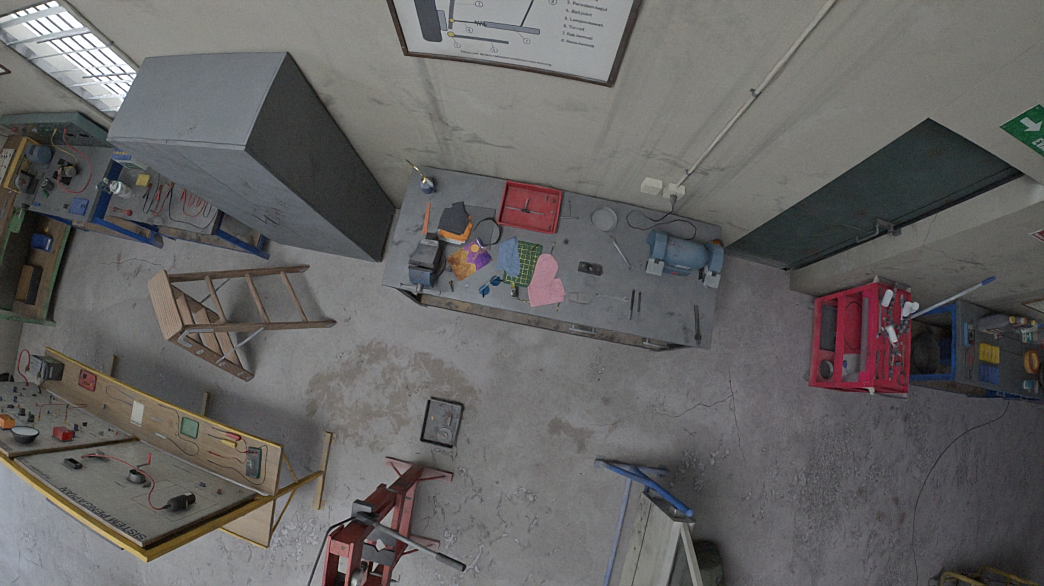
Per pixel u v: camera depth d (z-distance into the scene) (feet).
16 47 4.237
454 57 4.335
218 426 6.908
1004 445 8.911
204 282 9.861
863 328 7.368
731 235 7.564
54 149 7.624
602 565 8.706
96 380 7.002
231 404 9.314
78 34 4.599
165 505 4.606
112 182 7.249
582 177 6.756
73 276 9.909
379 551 6.400
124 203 7.685
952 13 2.019
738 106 4.127
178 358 9.500
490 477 9.085
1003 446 8.907
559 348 9.592
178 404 9.286
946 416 9.161
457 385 9.445
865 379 7.136
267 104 4.466
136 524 4.026
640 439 9.225
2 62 4.409
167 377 9.406
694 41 3.426
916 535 8.557
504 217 7.156
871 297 7.366
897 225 6.083
